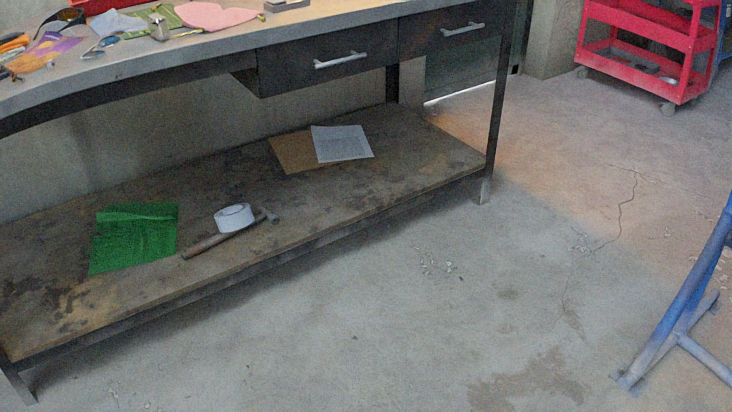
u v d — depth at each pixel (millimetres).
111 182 1885
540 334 1528
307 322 1578
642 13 2912
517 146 2434
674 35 2453
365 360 1462
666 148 2406
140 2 1394
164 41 1125
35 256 1534
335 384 1400
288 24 1209
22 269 1482
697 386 1329
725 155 2357
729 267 1721
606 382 1381
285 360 1466
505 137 2507
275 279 1732
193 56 1119
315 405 1349
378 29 1381
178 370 1440
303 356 1477
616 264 1766
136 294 1409
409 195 1785
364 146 2050
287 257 1592
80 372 1420
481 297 1652
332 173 1897
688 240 1856
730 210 1188
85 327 1308
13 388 1331
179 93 1874
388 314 1599
